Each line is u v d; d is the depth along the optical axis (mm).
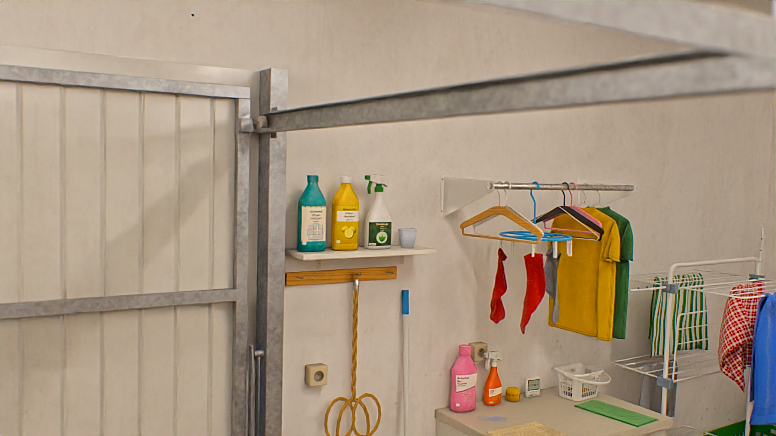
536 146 3098
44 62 2049
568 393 3099
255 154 2407
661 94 1018
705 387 3879
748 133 3926
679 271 3688
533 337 3169
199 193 2309
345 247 2498
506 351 3089
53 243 2090
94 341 2170
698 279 3429
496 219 3007
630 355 3528
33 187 2052
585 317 2862
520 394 3124
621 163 3395
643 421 2801
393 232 2737
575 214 2748
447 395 2933
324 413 2632
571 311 2923
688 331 3426
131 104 2179
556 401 3040
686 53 988
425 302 2841
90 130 2122
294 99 2481
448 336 2914
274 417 2404
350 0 2570
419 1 2727
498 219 3013
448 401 2938
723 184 3837
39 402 2100
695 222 3731
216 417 2393
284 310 2517
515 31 2990
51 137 2068
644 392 3252
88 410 2174
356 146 2625
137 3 2184
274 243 2360
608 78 1138
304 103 2502
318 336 2596
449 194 2813
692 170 3687
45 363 2101
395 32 2679
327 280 2581
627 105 3389
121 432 2231
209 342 2357
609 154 3347
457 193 2769
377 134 2669
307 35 2490
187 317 2317
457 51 2838
